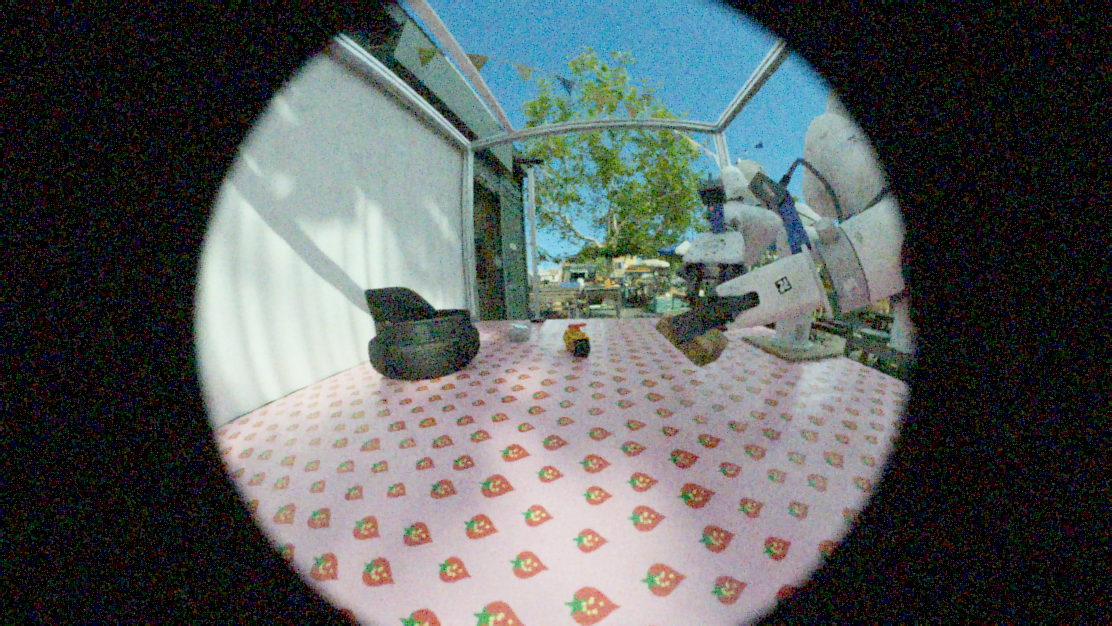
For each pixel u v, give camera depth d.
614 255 10.162
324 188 0.333
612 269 12.109
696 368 0.389
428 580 0.077
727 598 0.052
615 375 0.396
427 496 0.148
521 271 2.938
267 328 0.240
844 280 0.092
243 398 0.173
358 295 0.479
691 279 0.318
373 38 0.410
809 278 0.116
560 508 0.146
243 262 0.181
